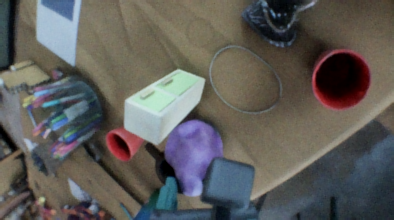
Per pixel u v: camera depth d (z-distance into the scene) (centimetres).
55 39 66.9
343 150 132.9
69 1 56.8
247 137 53.9
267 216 189.7
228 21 43.1
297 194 164.7
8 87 63.9
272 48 42.1
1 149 444.8
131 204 93.3
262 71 45.1
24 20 70.9
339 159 136.8
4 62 246.6
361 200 142.5
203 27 45.7
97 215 113.1
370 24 32.0
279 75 44.0
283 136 49.8
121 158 64.3
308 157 49.5
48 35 67.7
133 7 49.9
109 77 63.7
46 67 76.7
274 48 41.9
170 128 40.5
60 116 56.2
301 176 155.7
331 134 44.6
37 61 78.1
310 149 48.3
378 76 35.2
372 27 32.1
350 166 135.3
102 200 109.4
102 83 66.2
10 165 406.4
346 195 146.4
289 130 48.5
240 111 51.5
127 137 59.8
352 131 43.0
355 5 31.8
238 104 50.9
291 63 41.8
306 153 49.2
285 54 41.5
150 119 35.1
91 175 100.1
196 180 25.0
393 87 34.6
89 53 62.9
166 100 39.0
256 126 51.5
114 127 73.6
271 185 58.1
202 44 47.7
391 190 127.9
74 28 60.7
